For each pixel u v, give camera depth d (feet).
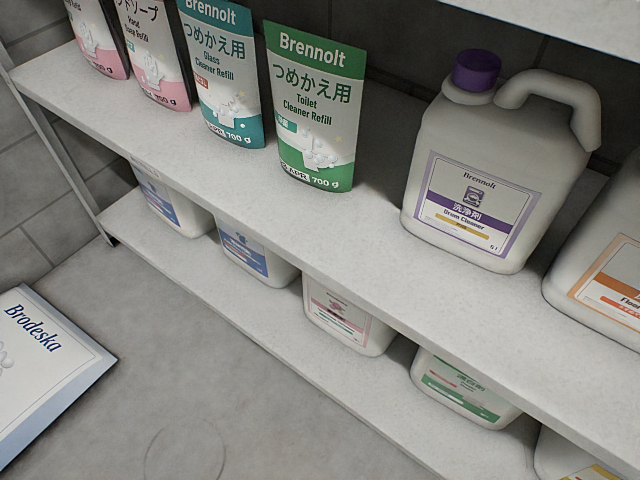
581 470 2.463
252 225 2.220
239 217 2.251
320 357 3.390
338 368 3.338
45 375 3.348
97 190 4.320
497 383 1.751
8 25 3.062
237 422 3.481
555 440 2.698
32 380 3.306
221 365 3.761
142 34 2.435
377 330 3.010
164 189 3.581
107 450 3.358
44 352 3.463
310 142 2.130
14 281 4.063
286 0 3.019
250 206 2.296
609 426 1.643
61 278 4.284
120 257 4.433
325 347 3.439
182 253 3.978
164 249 4.004
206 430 3.445
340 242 2.156
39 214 3.942
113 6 3.585
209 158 2.515
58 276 4.297
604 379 1.749
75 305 4.106
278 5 3.089
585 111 1.493
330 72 1.857
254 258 3.521
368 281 2.022
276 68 1.995
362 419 3.158
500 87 1.708
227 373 3.719
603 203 1.559
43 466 3.292
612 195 1.501
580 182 2.403
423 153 1.801
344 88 1.876
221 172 2.447
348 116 1.970
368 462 3.310
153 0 2.253
